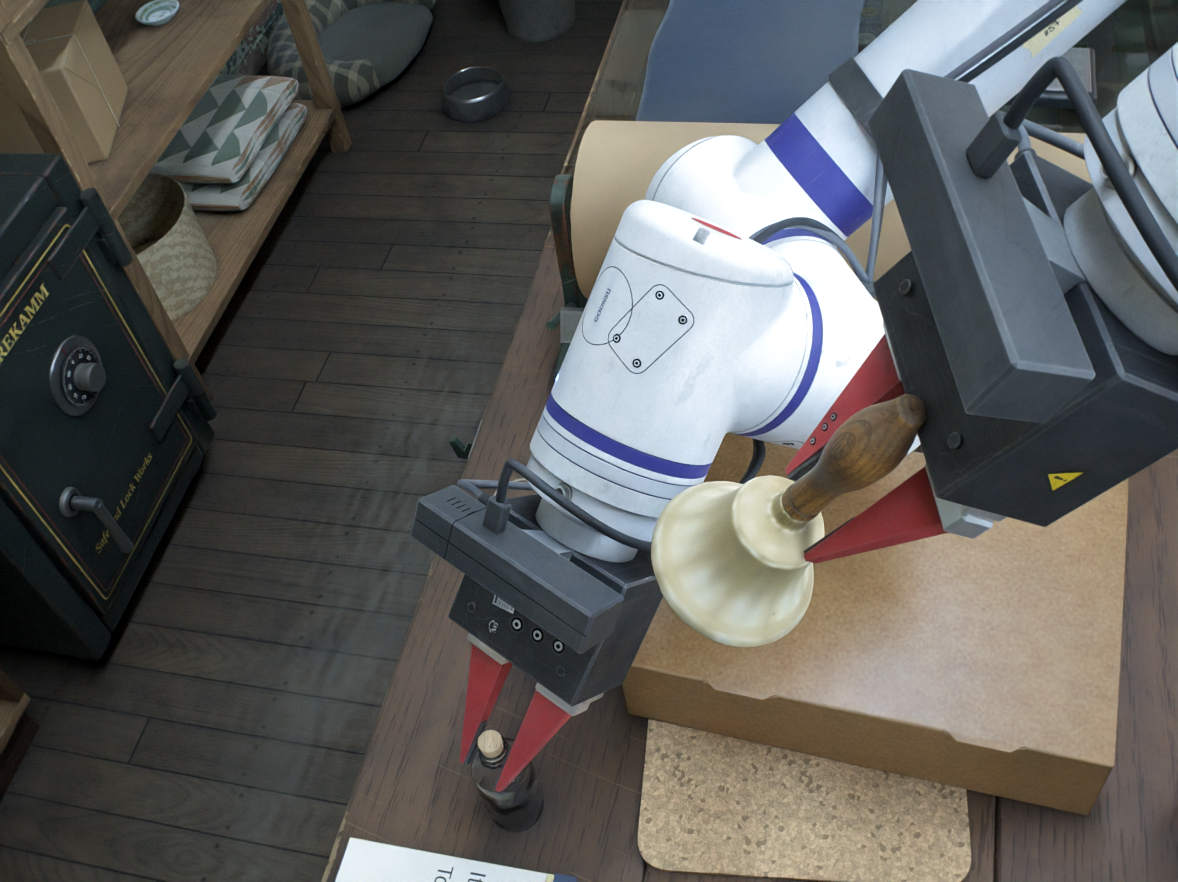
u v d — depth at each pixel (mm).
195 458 2191
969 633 755
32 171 1735
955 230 354
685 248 597
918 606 773
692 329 606
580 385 635
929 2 719
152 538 2078
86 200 1792
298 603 2070
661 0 1358
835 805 773
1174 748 766
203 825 1824
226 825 1819
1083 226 379
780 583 519
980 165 363
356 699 1931
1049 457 395
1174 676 798
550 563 625
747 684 756
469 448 1042
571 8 3111
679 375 614
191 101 2250
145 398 2003
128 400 1957
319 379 2422
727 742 813
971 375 341
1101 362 364
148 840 1821
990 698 725
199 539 2196
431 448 2257
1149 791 751
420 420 2308
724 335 611
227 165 2517
